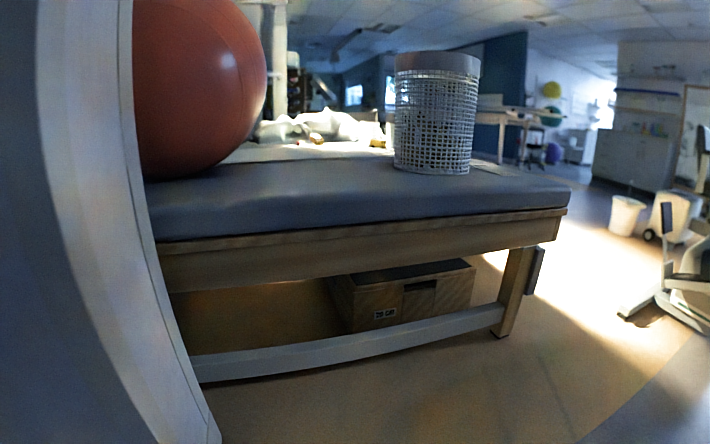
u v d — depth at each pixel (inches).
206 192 19.66
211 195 18.85
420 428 24.14
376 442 22.88
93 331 8.28
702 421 17.39
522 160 150.96
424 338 30.92
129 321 11.27
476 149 242.82
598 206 102.68
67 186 7.39
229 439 22.11
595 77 242.11
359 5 158.55
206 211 17.30
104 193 10.14
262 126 52.28
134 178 13.05
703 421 17.33
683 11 72.24
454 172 27.18
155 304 14.71
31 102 5.42
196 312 39.21
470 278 37.41
